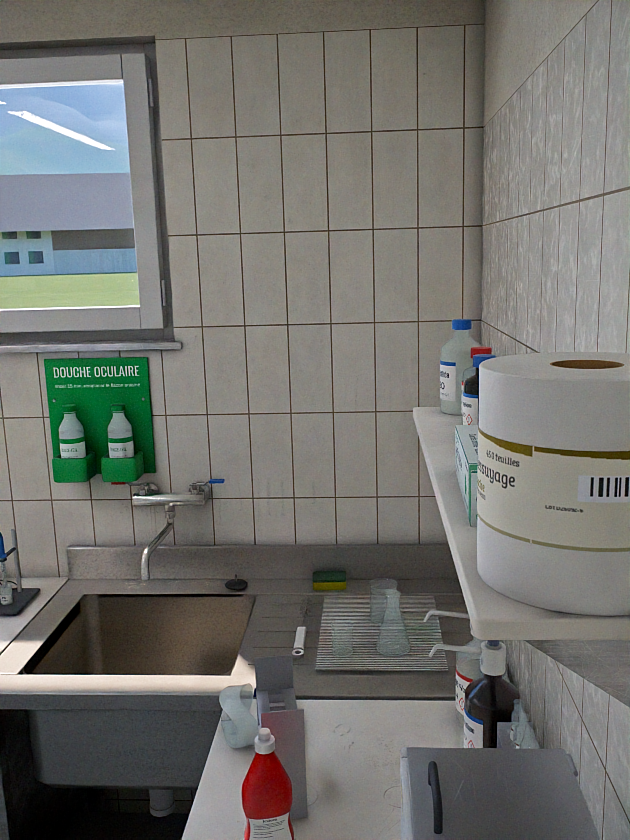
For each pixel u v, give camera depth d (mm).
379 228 2142
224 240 2174
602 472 642
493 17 1884
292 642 1958
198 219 2167
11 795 1870
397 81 2065
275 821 1212
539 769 969
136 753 1858
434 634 1963
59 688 1770
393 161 2106
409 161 2103
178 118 2117
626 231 942
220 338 2229
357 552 2306
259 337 2222
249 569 2337
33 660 1928
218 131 2117
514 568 698
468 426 1103
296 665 1847
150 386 2269
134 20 2074
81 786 1901
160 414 2284
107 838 2259
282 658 1477
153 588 2296
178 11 2063
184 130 2122
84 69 2126
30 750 2116
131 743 1853
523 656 1635
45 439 2321
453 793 930
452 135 2084
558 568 670
